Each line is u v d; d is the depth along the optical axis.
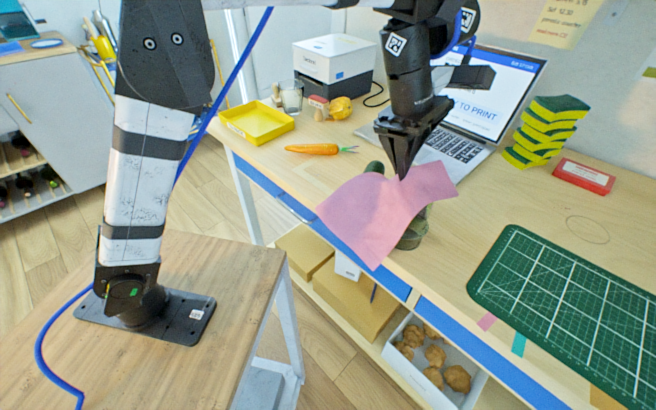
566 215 0.573
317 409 1.053
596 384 0.353
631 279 0.467
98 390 0.344
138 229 0.293
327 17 2.019
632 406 0.337
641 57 0.600
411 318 1.105
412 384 0.922
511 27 0.730
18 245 1.574
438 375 0.908
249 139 0.744
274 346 1.211
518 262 0.484
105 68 1.450
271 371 0.924
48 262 1.497
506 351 0.395
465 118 0.760
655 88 0.608
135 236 0.297
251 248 0.503
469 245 0.513
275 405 0.884
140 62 0.192
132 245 0.301
